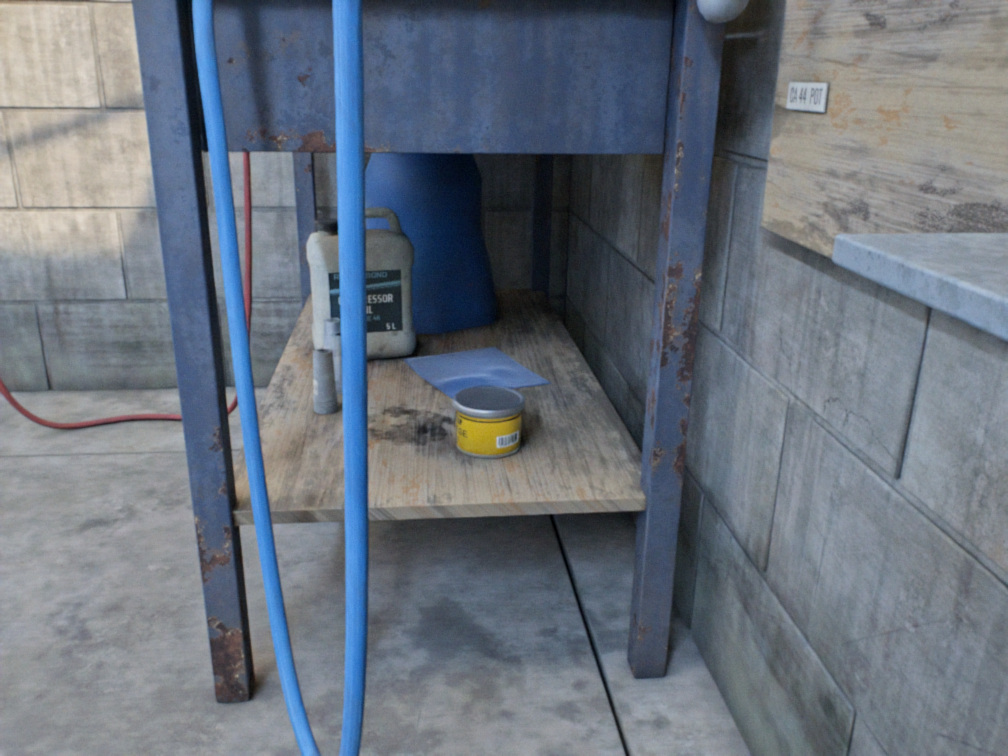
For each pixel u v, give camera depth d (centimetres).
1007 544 59.9
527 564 149.4
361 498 69.3
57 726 111.2
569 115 98.8
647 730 111.9
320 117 96.2
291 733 110.6
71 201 210.5
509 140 99.1
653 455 109.6
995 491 61.0
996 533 61.0
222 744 108.6
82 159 207.5
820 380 87.1
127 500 169.5
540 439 129.8
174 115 90.4
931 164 64.0
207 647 126.8
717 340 116.7
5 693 116.9
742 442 108.4
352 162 58.9
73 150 206.7
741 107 106.5
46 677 120.1
